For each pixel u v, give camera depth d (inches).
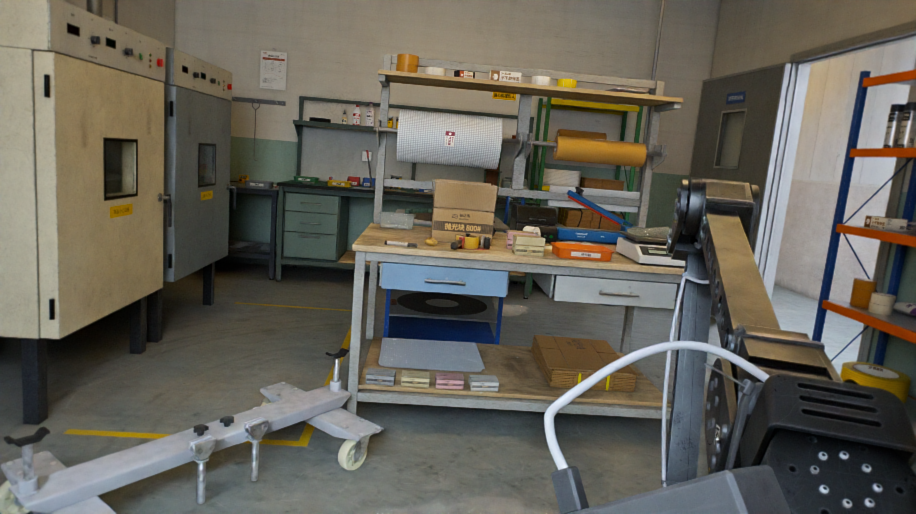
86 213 94.72
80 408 99.34
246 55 215.29
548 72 121.01
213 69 145.91
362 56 217.50
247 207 223.88
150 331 132.97
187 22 212.45
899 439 9.50
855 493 9.21
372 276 125.32
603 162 118.65
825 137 253.76
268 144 220.65
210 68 143.91
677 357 29.12
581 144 116.83
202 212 144.44
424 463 91.08
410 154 113.95
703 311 29.04
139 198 111.97
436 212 103.88
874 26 142.61
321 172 222.68
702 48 223.61
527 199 205.96
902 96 213.88
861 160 231.71
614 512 8.58
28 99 84.34
